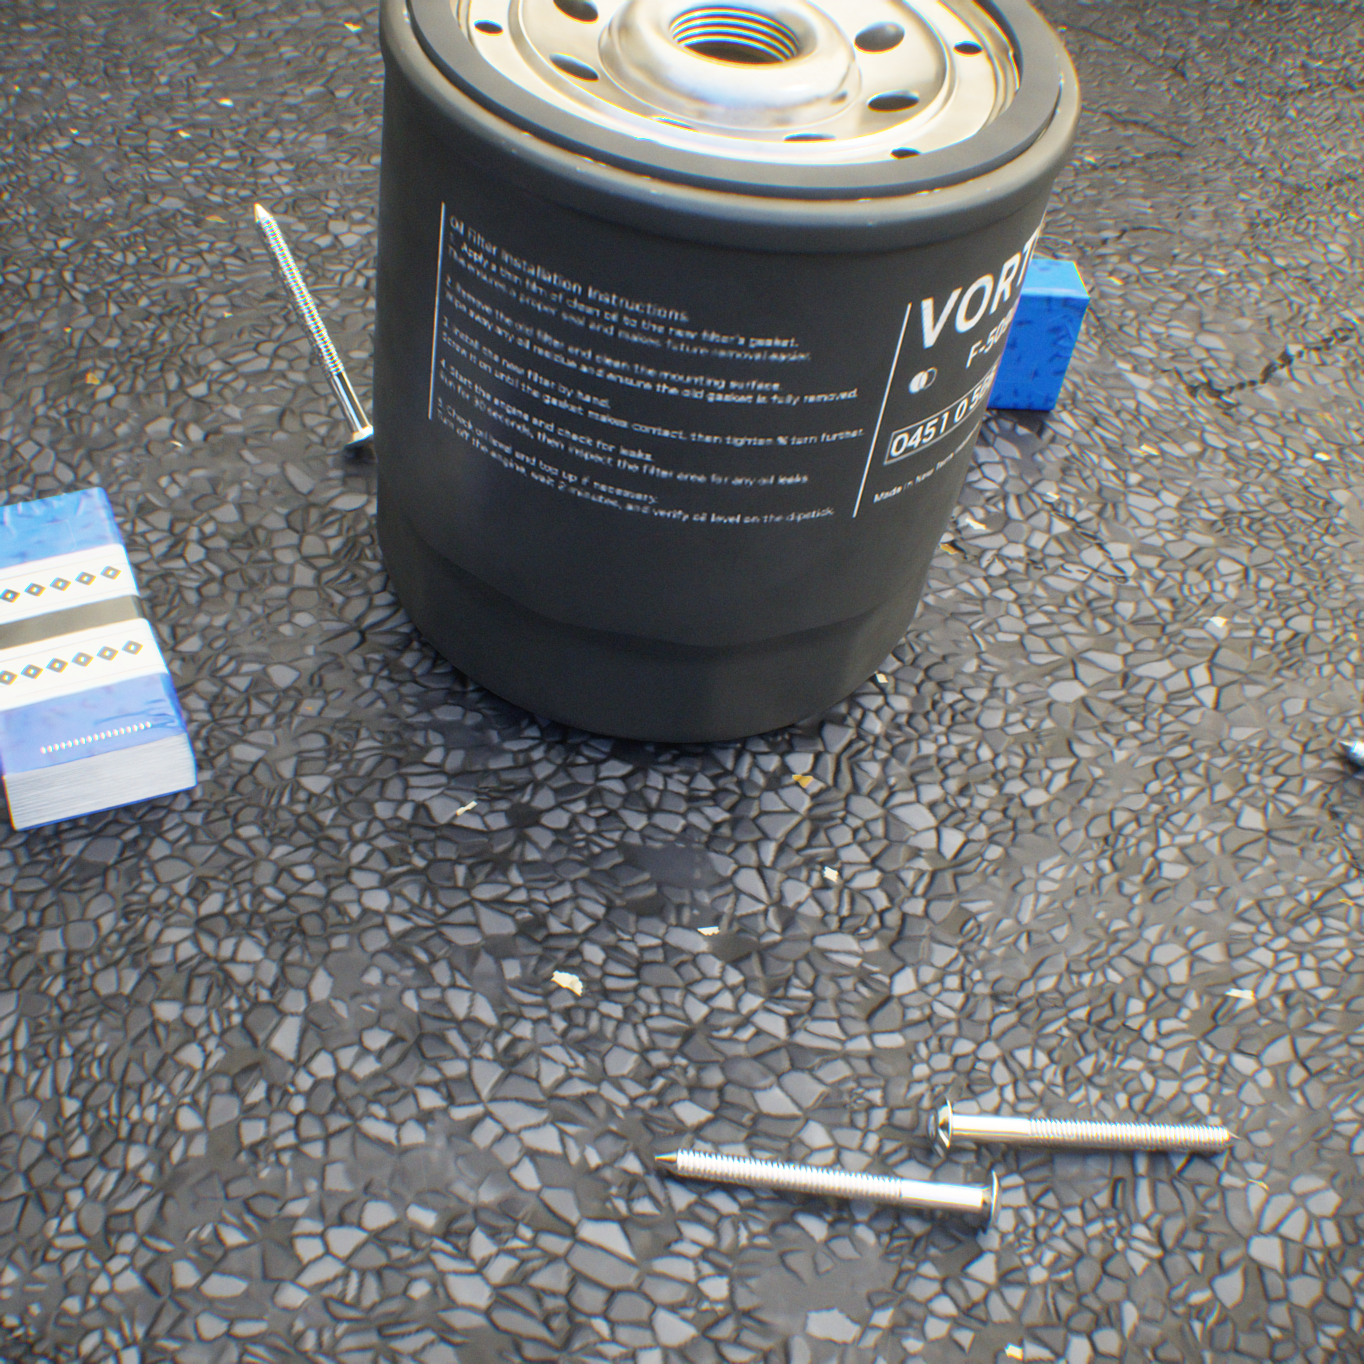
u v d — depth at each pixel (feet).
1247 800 1.960
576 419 1.590
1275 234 2.741
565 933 1.744
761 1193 1.587
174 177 2.487
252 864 1.752
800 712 1.896
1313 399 2.465
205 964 1.671
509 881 1.776
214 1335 1.440
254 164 2.529
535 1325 1.482
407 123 1.551
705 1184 1.587
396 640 1.965
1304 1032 1.765
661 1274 1.526
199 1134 1.558
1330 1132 1.691
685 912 1.777
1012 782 1.937
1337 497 2.329
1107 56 3.056
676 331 1.504
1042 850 1.880
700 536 1.657
